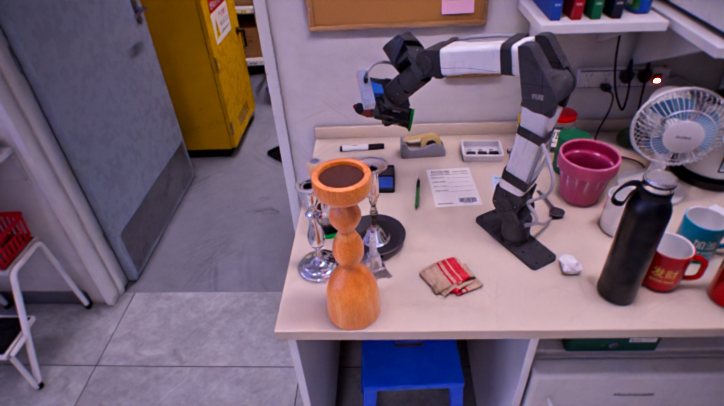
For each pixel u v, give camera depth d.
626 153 1.345
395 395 1.647
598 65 1.335
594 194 1.135
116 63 2.012
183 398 1.678
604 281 0.916
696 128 1.005
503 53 0.845
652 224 0.791
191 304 2.026
